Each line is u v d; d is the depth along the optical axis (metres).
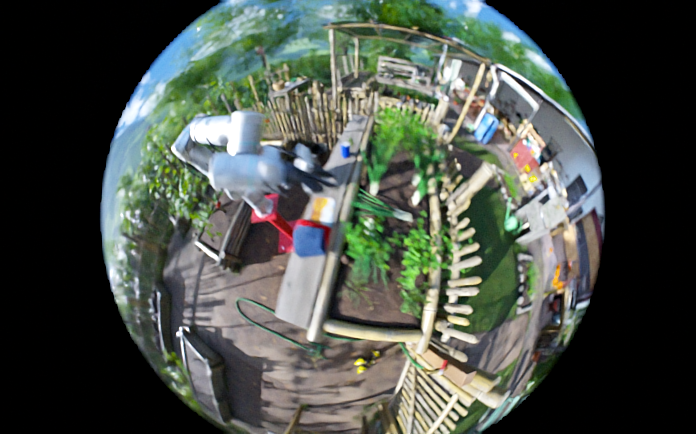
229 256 1.204
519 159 2.447
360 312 0.651
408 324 0.616
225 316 1.063
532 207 1.155
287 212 1.743
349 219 0.874
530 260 1.257
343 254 0.823
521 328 0.724
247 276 1.351
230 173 0.249
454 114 3.723
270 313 1.186
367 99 2.439
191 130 0.226
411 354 0.851
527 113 2.493
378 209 0.854
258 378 0.707
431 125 1.349
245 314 1.132
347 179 0.984
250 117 0.261
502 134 4.017
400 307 0.654
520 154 2.349
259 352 0.923
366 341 1.099
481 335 0.940
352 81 2.636
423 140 1.276
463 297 1.245
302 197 1.844
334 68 1.698
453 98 5.394
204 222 0.976
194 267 1.282
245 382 0.602
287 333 1.098
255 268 1.405
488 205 1.852
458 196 0.905
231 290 1.243
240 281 1.314
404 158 1.157
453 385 0.253
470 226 1.672
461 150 2.516
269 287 1.321
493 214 1.771
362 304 0.673
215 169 0.224
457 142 2.643
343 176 0.996
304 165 0.319
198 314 0.952
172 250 1.321
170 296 0.880
